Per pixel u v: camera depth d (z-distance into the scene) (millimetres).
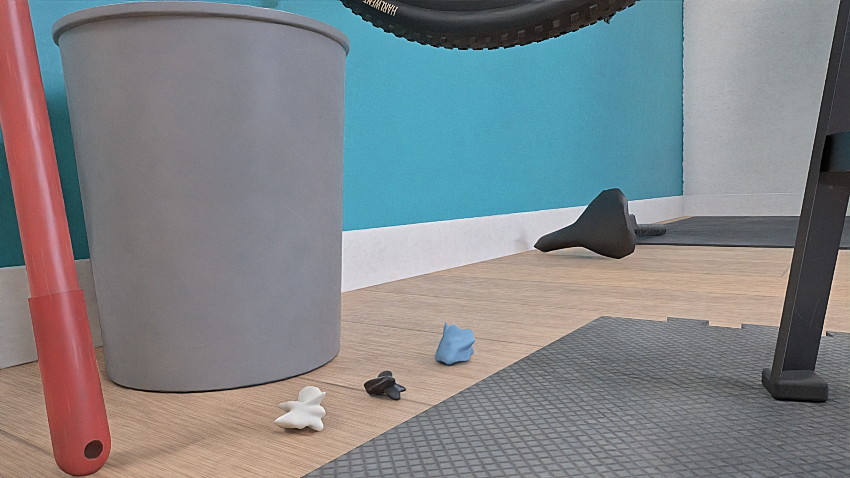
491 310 746
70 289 336
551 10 576
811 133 2388
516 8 598
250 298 467
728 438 340
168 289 454
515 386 440
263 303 472
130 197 448
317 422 382
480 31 622
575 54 1665
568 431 356
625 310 720
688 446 331
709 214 2609
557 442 342
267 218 467
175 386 465
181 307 455
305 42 475
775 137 2459
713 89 2572
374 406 425
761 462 310
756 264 1075
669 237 1592
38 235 330
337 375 500
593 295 825
